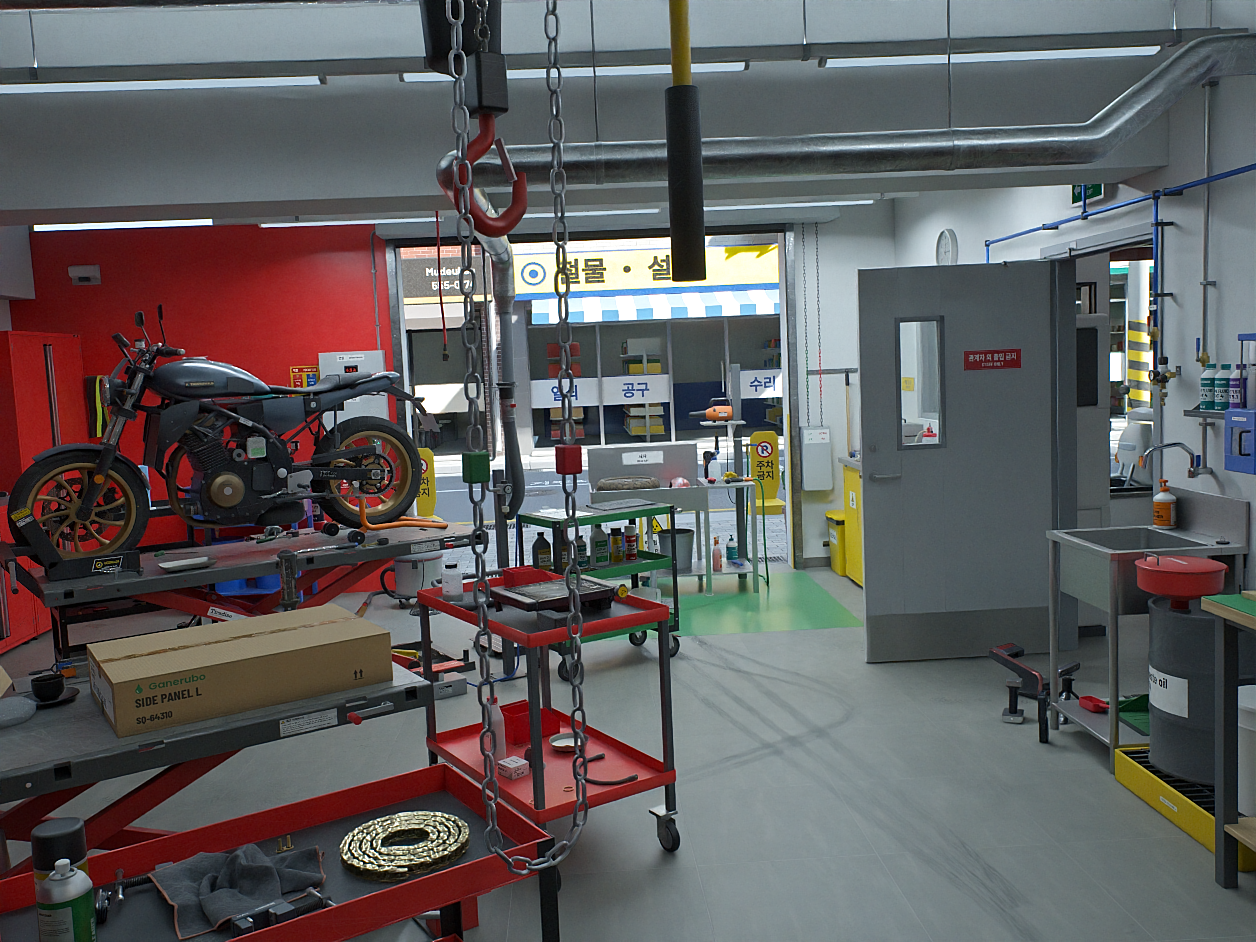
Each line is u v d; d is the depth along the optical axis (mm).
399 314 7970
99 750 2745
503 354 5841
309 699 3085
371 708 3064
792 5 4324
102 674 2978
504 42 4284
